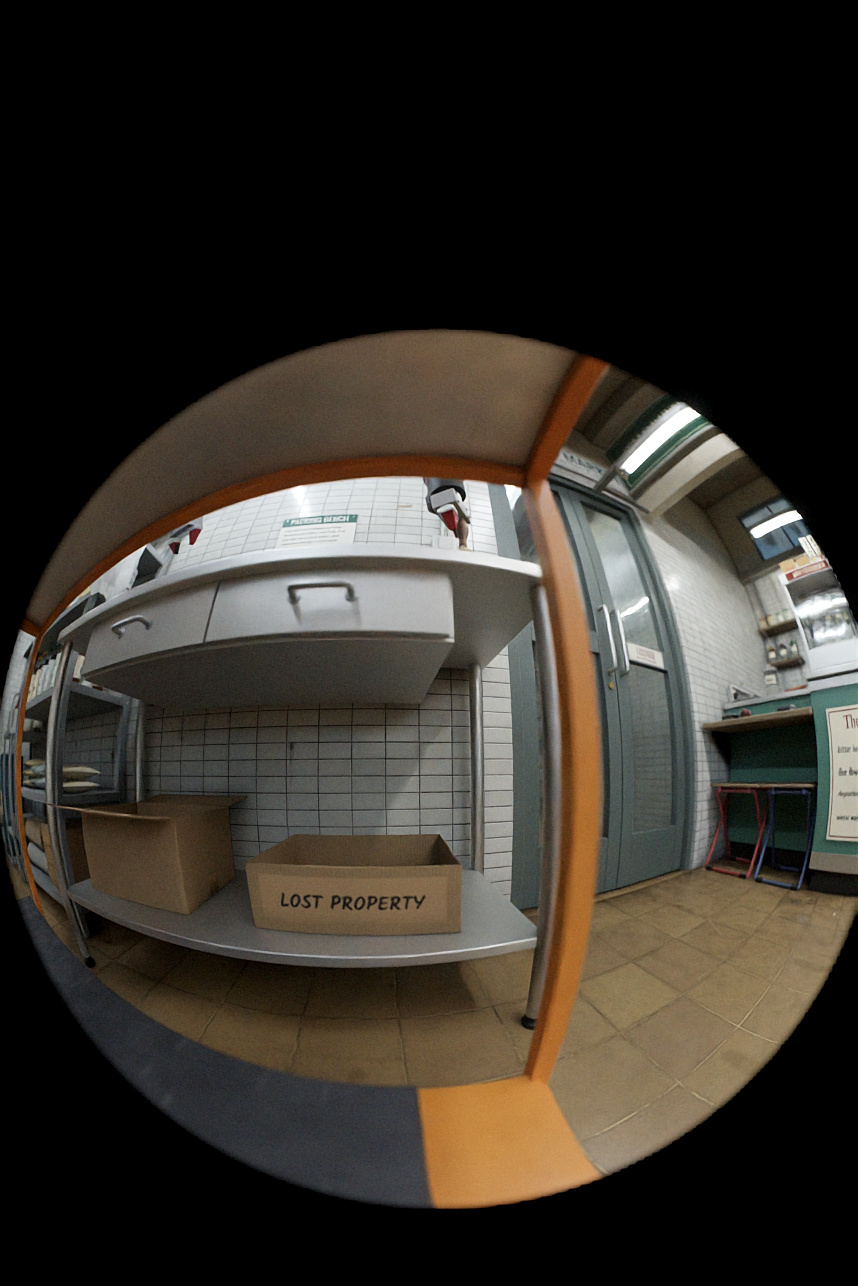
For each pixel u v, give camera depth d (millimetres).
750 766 1048
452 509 452
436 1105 181
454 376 94
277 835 827
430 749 916
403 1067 346
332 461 206
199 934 371
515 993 557
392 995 563
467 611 564
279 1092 115
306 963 386
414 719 909
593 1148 99
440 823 915
